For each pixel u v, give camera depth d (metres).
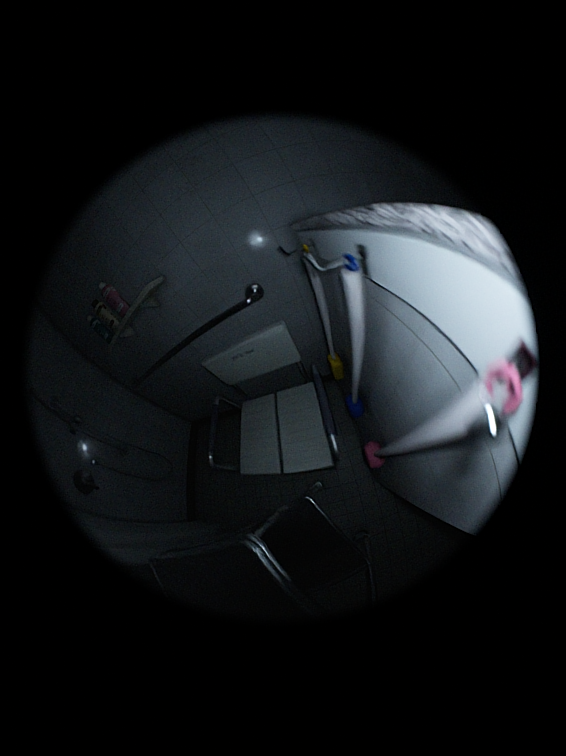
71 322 0.300
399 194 0.202
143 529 0.285
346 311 0.349
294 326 0.709
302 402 0.659
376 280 0.145
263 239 0.396
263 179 0.223
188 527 0.534
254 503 0.784
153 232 0.266
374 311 0.213
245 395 0.807
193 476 1.071
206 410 1.228
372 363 0.316
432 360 0.115
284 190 0.262
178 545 0.336
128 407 0.785
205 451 1.215
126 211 0.147
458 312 0.053
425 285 0.076
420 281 0.079
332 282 0.341
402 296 0.114
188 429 1.307
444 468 0.095
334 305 0.425
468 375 0.064
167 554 0.132
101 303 0.304
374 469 0.596
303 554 0.286
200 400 1.090
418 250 0.062
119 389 0.751
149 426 0.911
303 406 0.645
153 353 0.668
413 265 0.077
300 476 0.808
